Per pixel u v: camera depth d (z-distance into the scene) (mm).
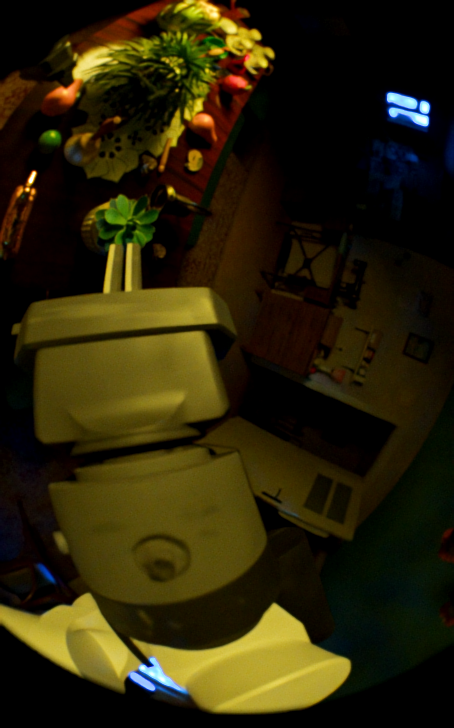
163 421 72
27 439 760
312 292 1981
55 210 269
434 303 1751
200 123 361
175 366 88
